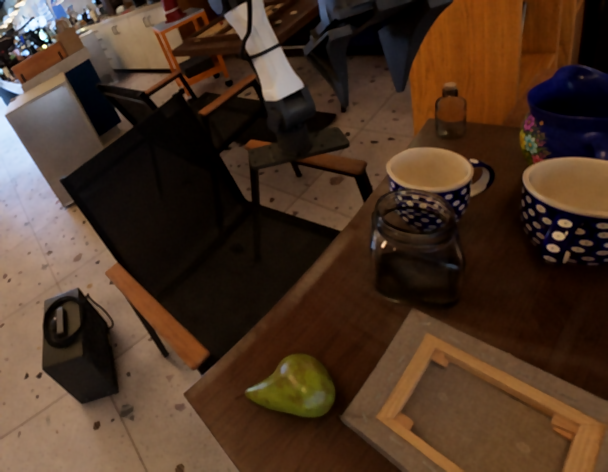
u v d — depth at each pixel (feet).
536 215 0.780
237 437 0.916
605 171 0.709
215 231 3.048
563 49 2.676
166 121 3.060
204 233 3.042
